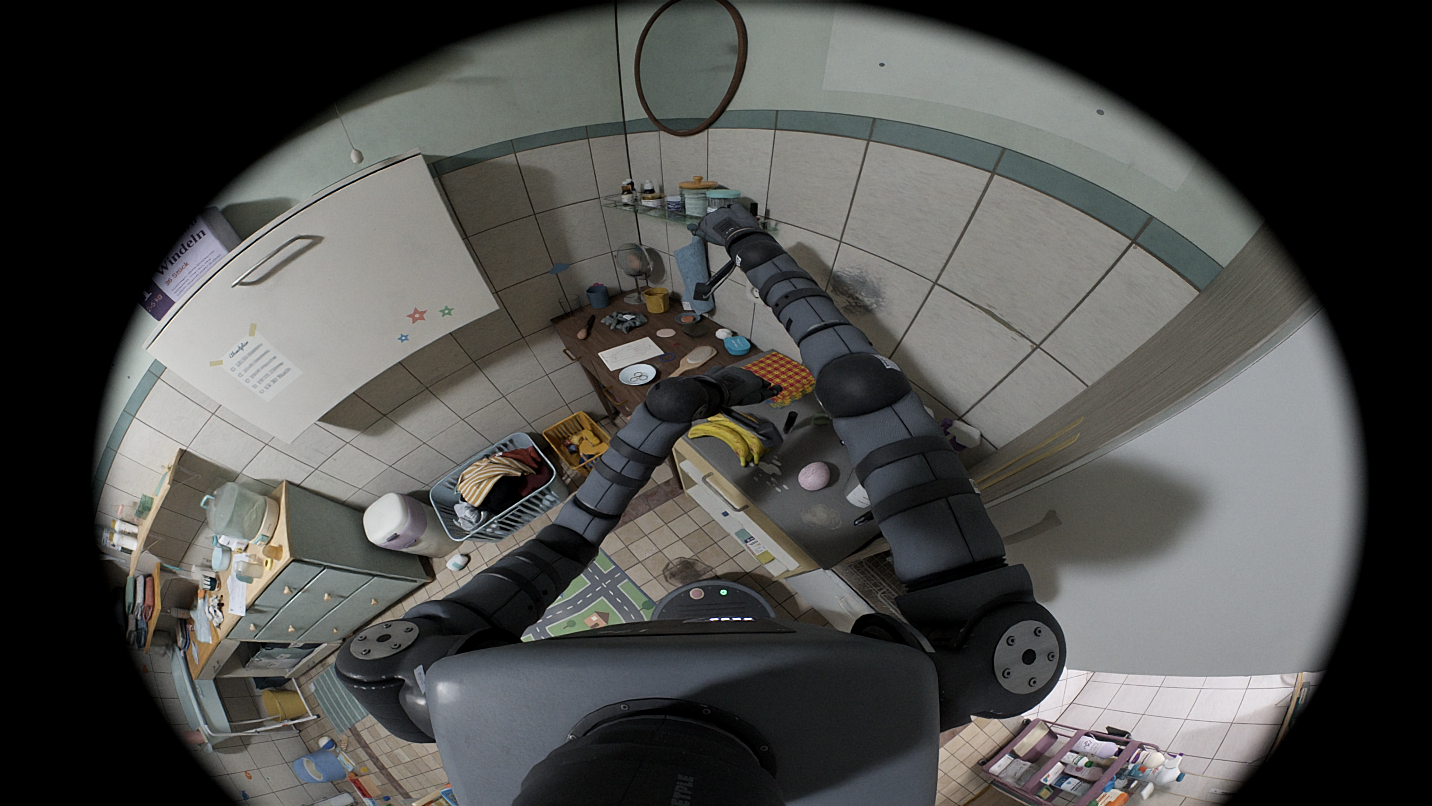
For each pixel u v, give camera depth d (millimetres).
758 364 857
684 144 430
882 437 232
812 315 292
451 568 1325
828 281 591
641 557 1465
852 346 278
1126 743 506
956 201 272
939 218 318
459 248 492
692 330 990
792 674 114
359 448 892
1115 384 235
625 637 149
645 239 887
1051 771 628
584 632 179
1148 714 588
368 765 752
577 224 728
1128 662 195
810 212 459
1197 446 95
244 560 524
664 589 1409
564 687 107
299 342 378
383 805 602
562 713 102
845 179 347
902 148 234
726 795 51
